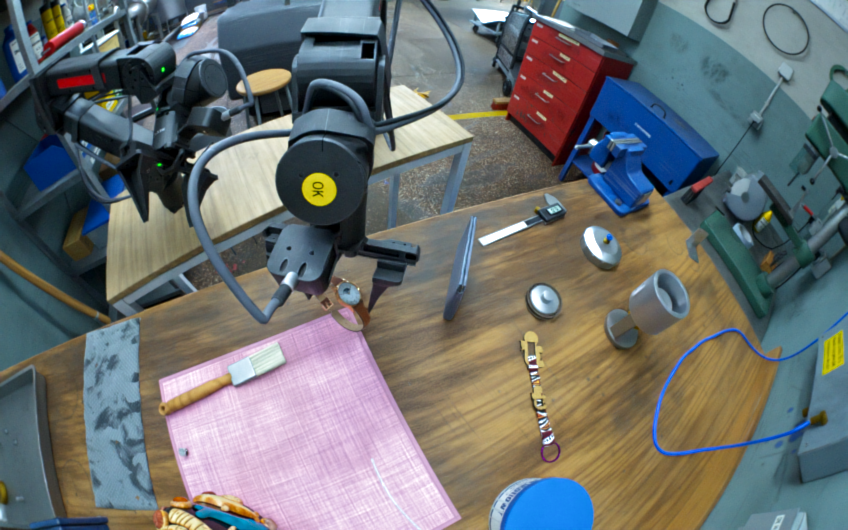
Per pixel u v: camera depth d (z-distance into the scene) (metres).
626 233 0.587
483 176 2.000
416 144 0.610
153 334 0.352
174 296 1.273
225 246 0.461
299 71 0.190
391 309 0.433
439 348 0.409
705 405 0.380
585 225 0.579
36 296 0.489
